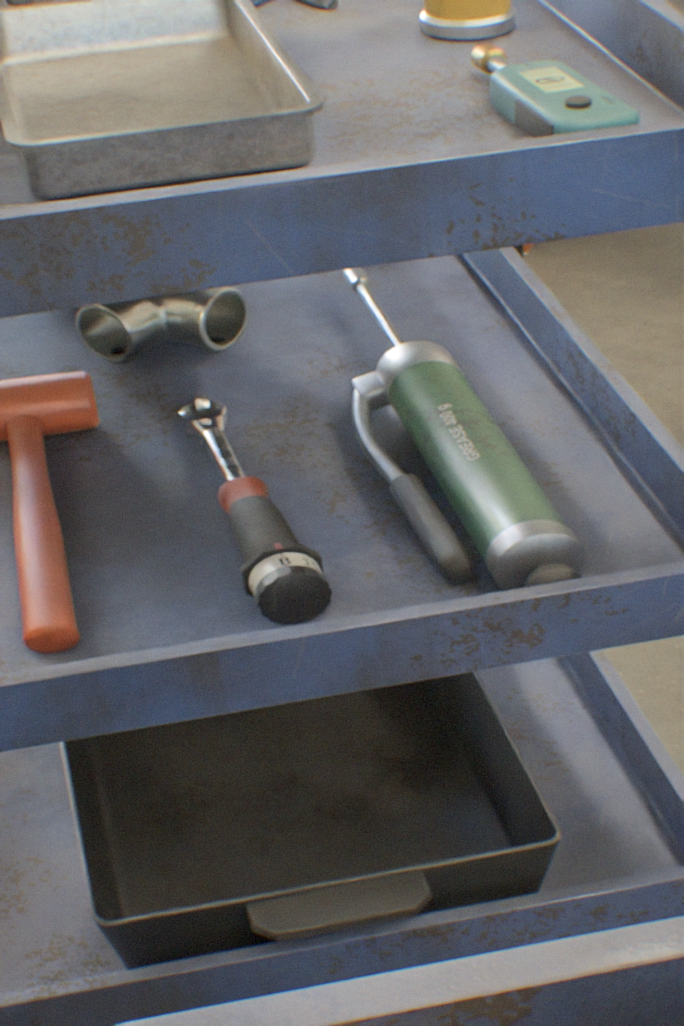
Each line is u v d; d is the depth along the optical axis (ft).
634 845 4.388
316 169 2.732
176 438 4.321
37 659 3.589
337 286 4.997
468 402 4.052
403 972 1.256
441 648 3.427
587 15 3.670
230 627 3.639
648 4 3.338
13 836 4.563
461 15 3.690
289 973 4.000
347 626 3.344
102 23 3.719
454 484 3.826
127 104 3.461
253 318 4.858
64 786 4.716
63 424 4.295
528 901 4.030
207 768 4.718
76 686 3.298
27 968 4.171
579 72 3.515
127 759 4.771
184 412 4.310
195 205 2.703
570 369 4.366
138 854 4.454
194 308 4.571
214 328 4.746
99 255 2.725
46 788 4.714
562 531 3.581
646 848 4.376
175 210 2.701
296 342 4.718
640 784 4.576
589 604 3.430
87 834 4.238
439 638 3.408
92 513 4.051
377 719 4.846
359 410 4.244
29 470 4.051
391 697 4.924
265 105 3.404
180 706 3.386
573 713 4.837
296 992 1.247
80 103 3.484
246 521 3.772
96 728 3.379
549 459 4.123
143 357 4.701
